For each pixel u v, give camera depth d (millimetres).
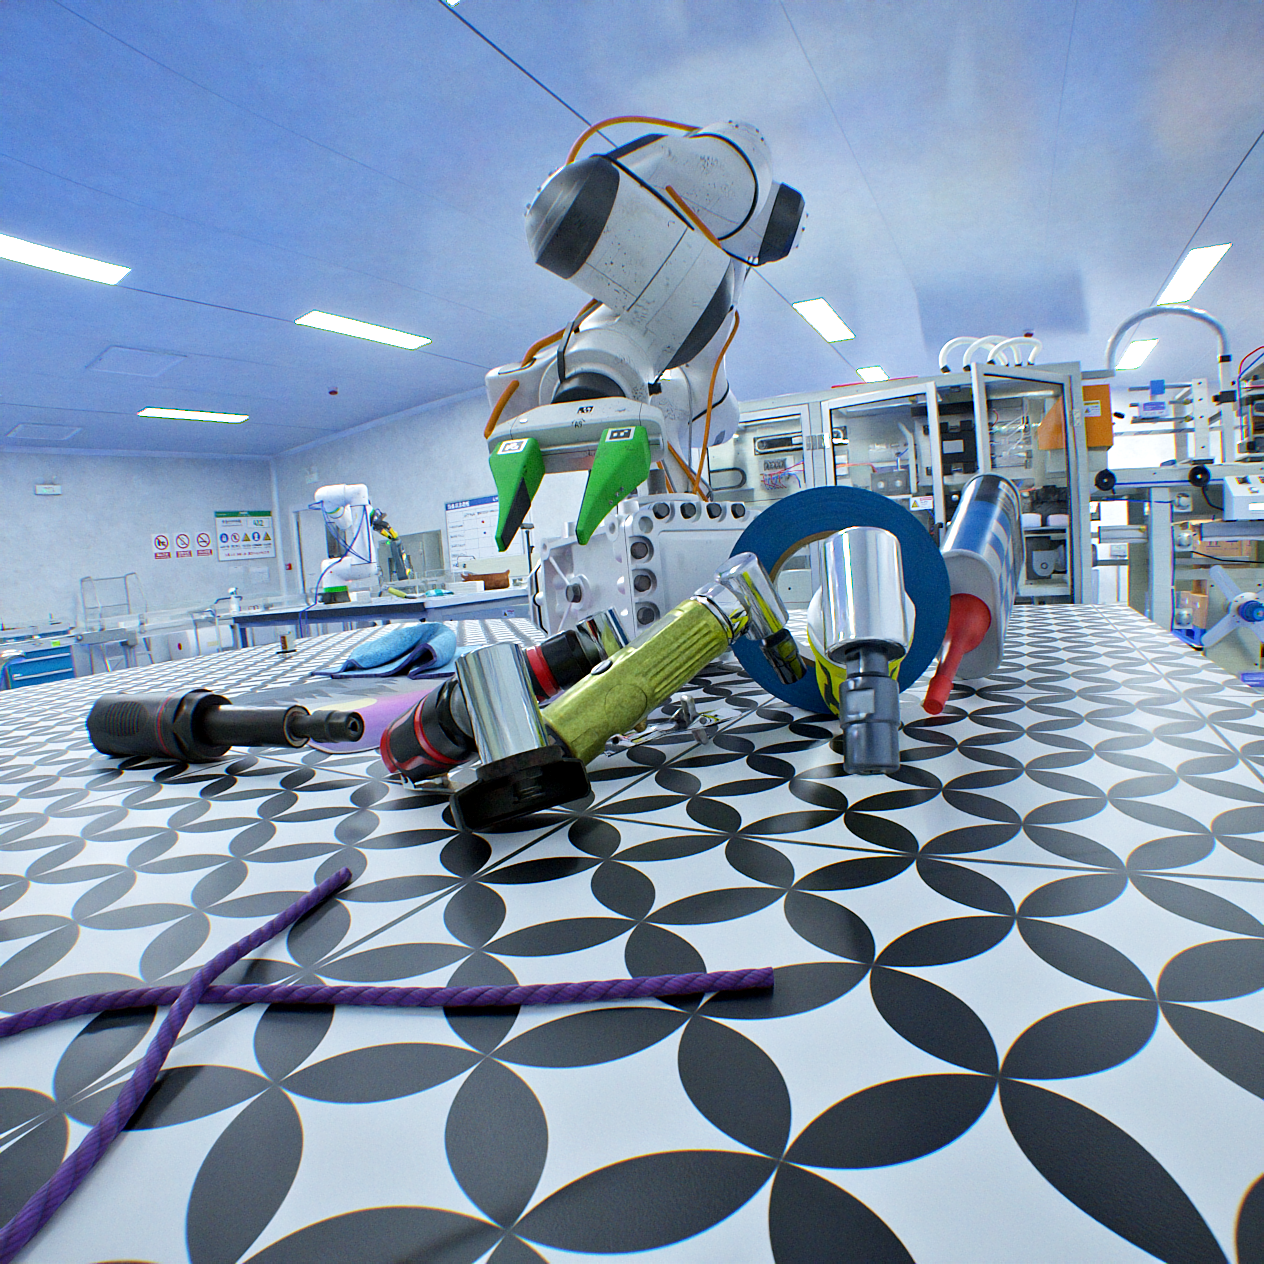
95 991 154
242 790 340
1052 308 5159
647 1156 107
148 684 848
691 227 506
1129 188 3147
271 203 2885
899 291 4905
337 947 183
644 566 549
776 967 164
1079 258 4110
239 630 4055
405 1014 151
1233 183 3052
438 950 181
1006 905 178
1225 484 2391
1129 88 2370
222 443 7738
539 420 471
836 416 3703
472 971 170
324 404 6812
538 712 263
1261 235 3615
